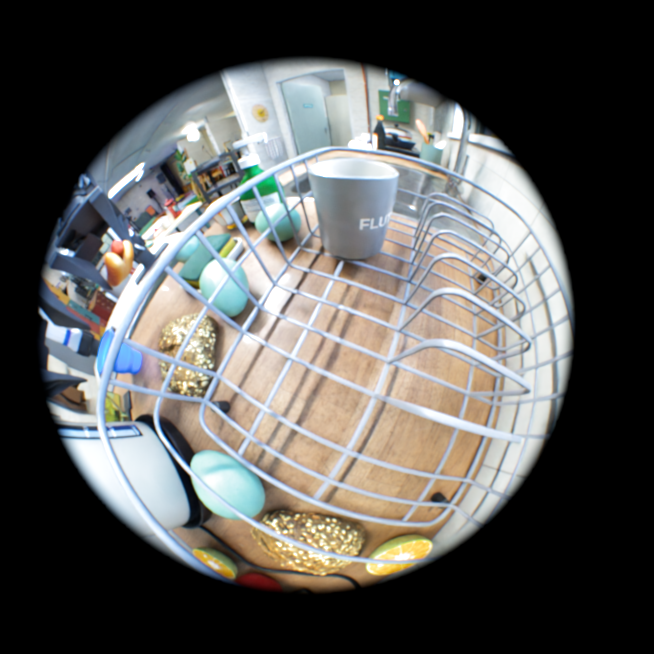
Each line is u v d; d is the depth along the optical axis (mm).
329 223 134
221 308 155
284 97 724
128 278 1769
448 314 146
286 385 150
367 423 123
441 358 131
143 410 160
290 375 153
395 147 436
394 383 133
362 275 185
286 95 688
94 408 444
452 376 120
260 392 151
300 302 184
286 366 136
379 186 86
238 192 87
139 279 381
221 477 79
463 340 131
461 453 83
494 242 65
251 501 73
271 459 122
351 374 144
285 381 152
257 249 239
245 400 150
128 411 120
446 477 65
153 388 172
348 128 1785
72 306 533
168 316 222
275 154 1468
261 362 163
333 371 148
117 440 60
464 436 90
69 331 124
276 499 101
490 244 158
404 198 488
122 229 110
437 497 63
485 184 122
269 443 129
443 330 141
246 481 86
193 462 89
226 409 141
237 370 164
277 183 113
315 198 122
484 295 142
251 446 129
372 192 91
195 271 195
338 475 107
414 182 400
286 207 137
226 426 140
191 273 196
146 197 4176
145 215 4520
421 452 99
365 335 156
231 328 187
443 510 54
